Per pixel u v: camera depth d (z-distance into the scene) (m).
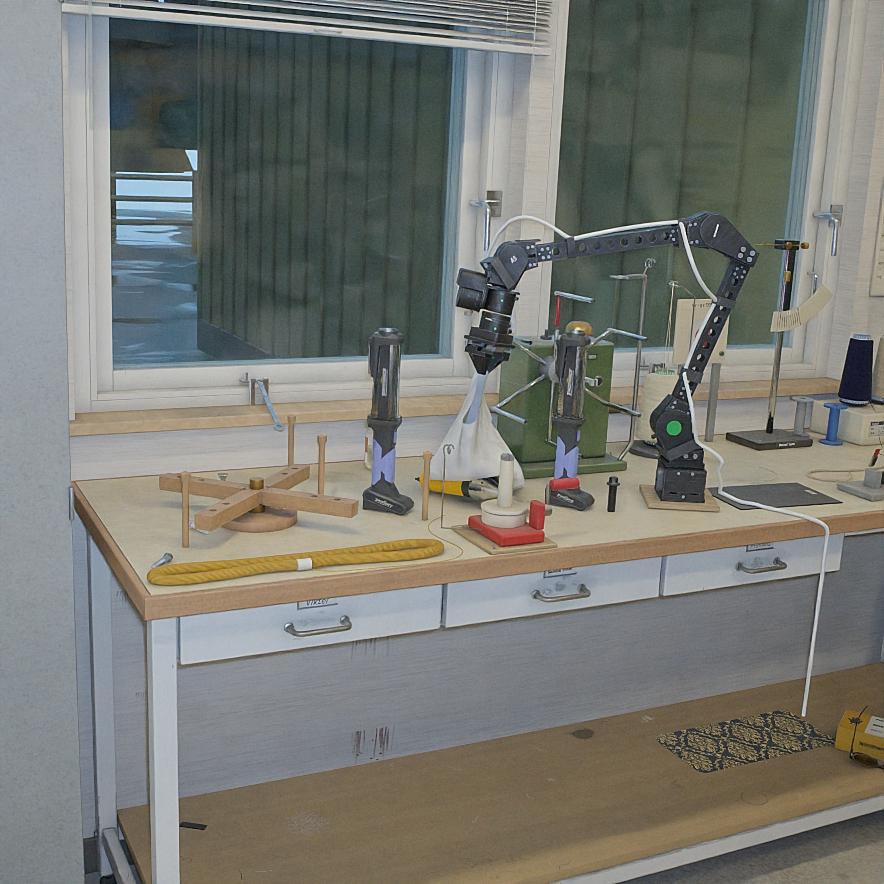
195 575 1.855
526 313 2.785
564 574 2.230
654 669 3.220
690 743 2.983
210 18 2.273
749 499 2.489
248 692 2.694
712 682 3.328
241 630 1.965
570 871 2.432
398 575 1.974
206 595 1.831
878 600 3.556
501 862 2.436
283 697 2.736
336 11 2.384
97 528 2.113
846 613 3.506
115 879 2.578
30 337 1.868
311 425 2.611
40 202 1.828
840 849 2.844
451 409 2.716
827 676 3.425
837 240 3.248
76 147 2.327
